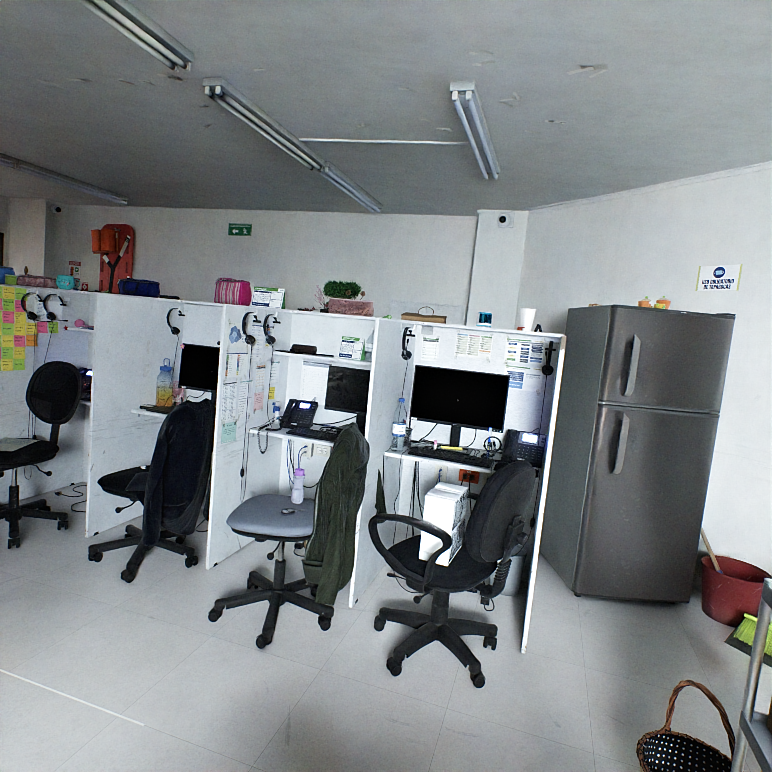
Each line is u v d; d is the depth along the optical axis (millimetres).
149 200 5750
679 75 2153
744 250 3099
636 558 2898
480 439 3136
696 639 2662
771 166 2979
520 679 2214
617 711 2075
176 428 2641
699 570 3260
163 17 2090
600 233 3978
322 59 2302
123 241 6166
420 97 2583
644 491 2859
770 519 2935
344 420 3350
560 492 3249
